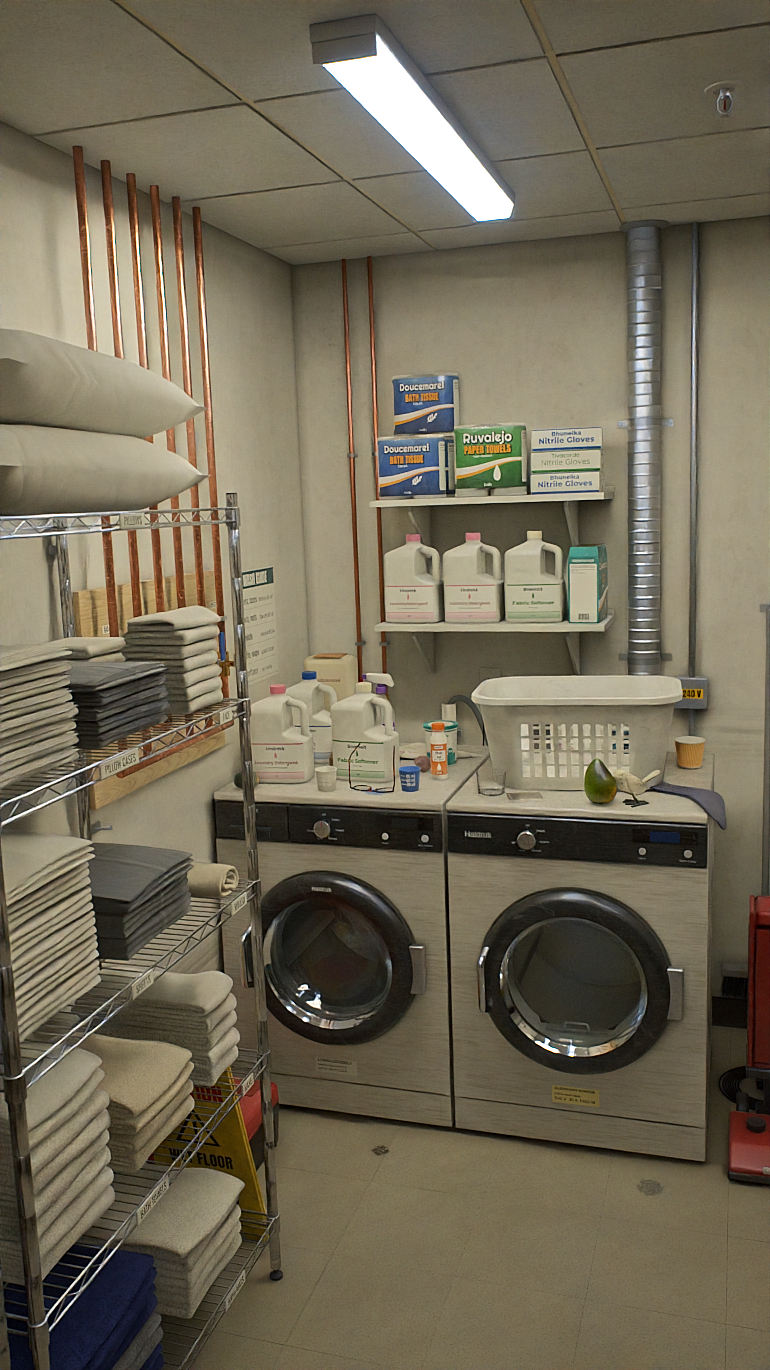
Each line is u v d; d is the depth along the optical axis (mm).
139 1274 2106
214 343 3272
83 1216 1933
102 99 2203
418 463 3541
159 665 2151
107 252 2613
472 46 2009
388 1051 3234
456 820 3051
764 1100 3109
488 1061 3145
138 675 2067
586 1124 3090
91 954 1961
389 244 3553
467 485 3541
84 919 1941
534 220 3309
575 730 3397
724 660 3609
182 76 2100
